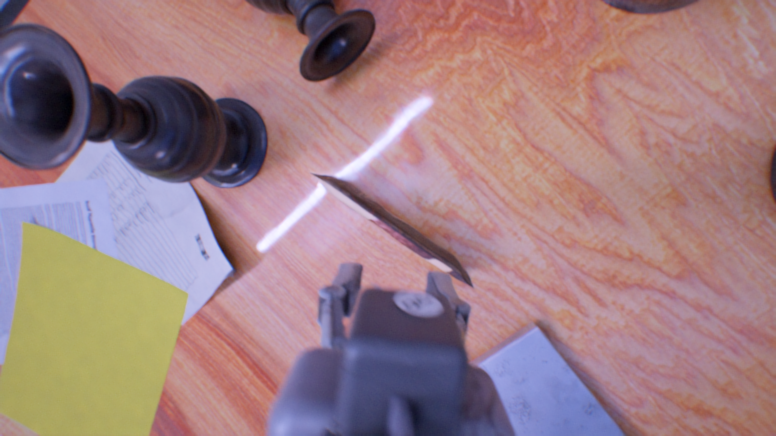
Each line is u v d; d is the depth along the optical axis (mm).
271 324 389
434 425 56
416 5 325
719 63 289
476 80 323
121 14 380
